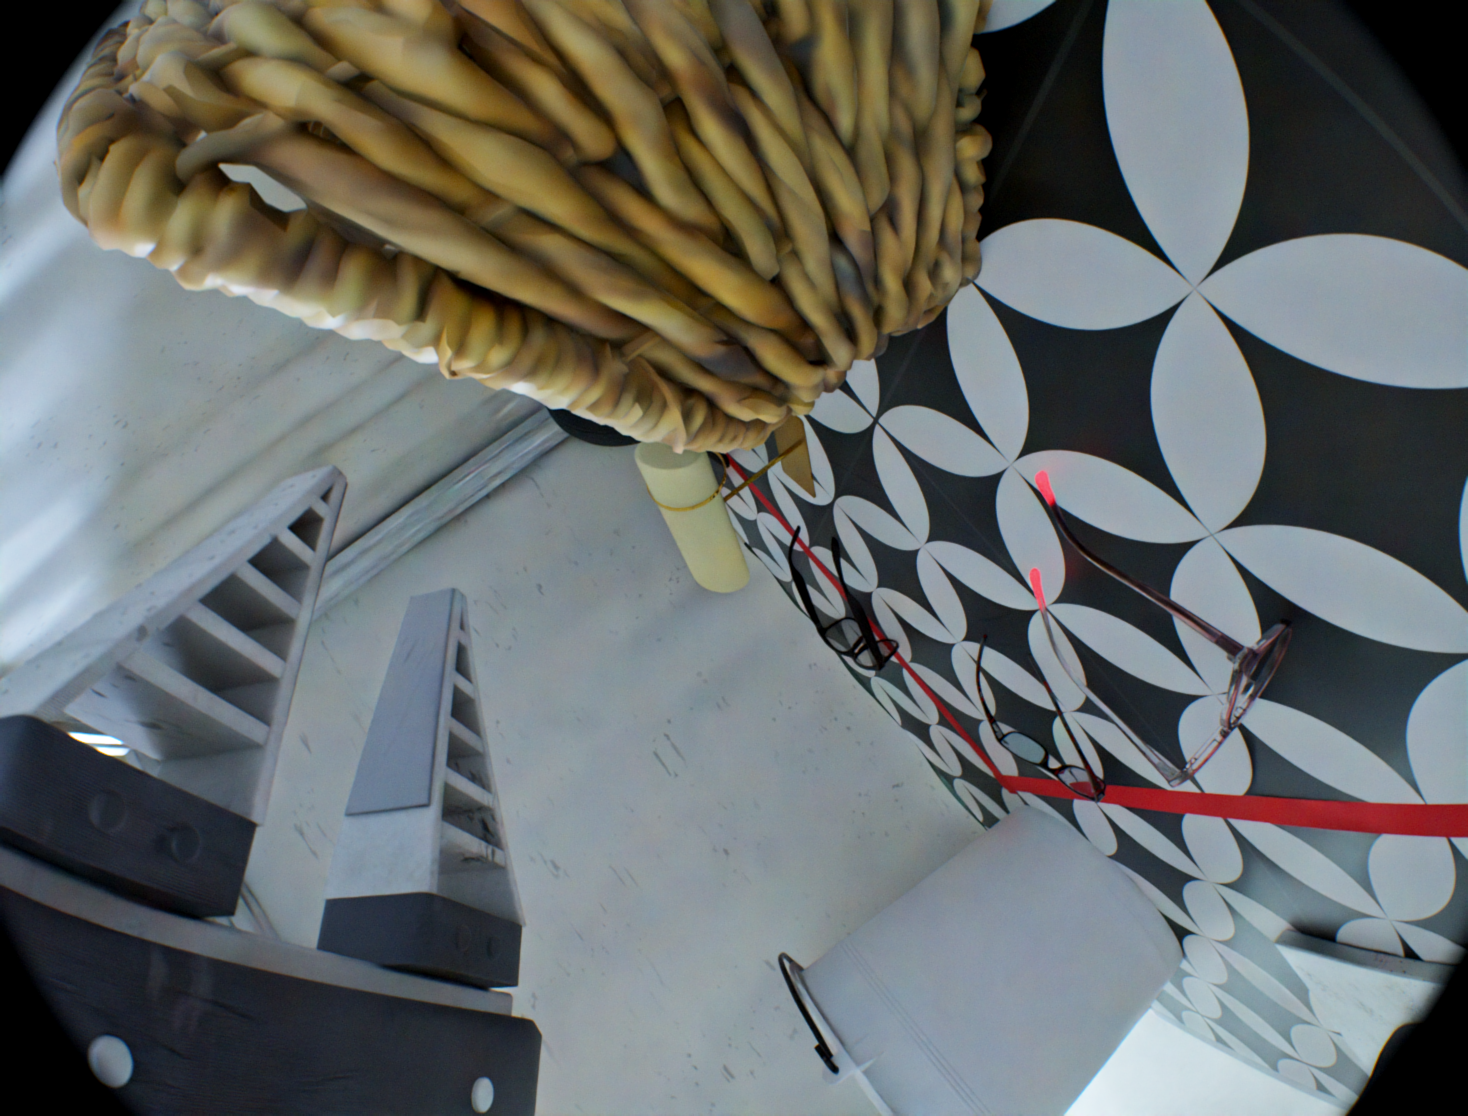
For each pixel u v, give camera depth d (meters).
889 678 0.873
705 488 0.551
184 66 0.120
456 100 0.141
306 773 0.949
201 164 0.126
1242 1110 0.812
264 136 0.130
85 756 0.069
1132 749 0.475
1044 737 0.590
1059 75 0.220
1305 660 0.291
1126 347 0.273
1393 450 0.203
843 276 0.251
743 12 0.171
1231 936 0.517
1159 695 0.407
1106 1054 0.595
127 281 0.476
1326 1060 0.490
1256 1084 0.831
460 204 0.163
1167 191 0.217
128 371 0.546
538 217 0.177
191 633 0.092
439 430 0.926
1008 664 0.559
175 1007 0.068
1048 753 0.595
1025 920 0.621
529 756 0.961
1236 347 0.232
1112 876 0.627
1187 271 0.230
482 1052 0.119
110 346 0.516
